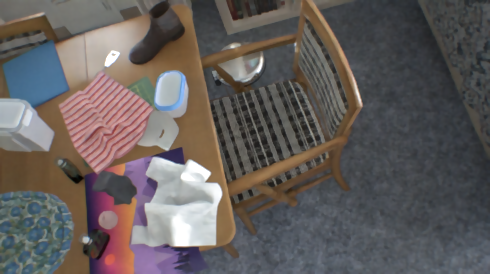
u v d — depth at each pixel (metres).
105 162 1.834
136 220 1.708
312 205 2.381
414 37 2.677
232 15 2.873
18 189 1.865
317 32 1.831
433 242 2.196
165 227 1.590
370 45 2.710
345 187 2.322
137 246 1.664
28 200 1.831
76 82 2.038
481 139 2.213
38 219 1.786
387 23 2.751
